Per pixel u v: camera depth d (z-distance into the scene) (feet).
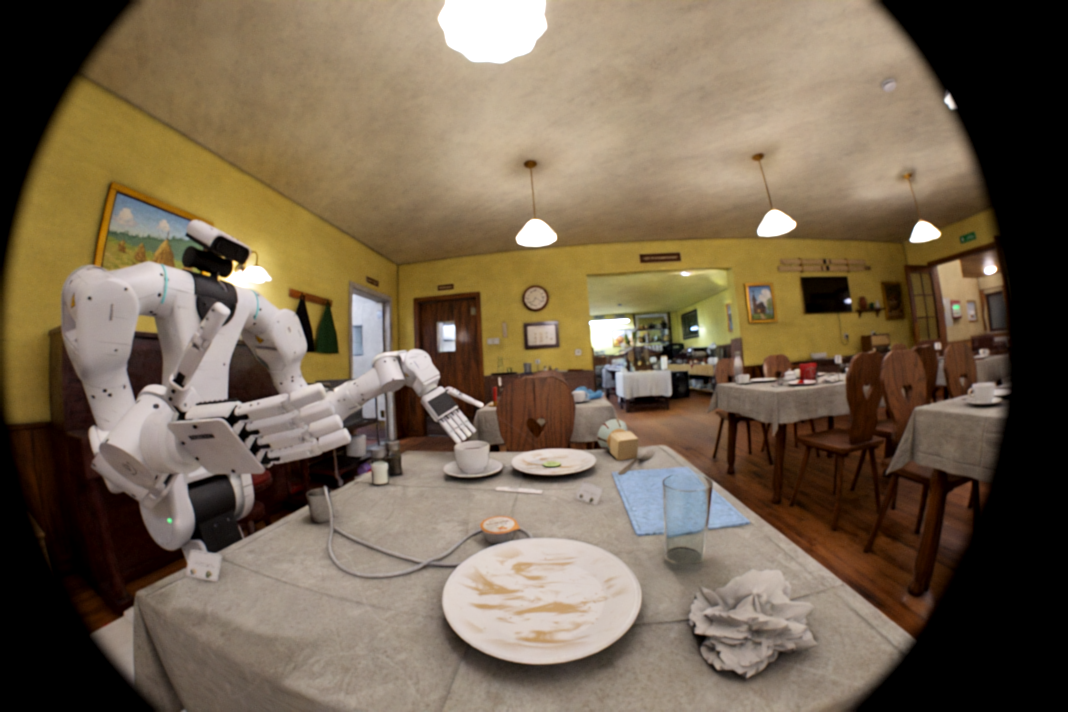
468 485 2.241
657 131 6.858
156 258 4.801
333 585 1.047
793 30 3.374
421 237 13.088
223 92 4.357
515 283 15.274
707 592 0.767
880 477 4.980
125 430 0.731
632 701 0.539
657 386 18.778
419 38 4.287
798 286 12.998
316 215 10.114
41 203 2.394
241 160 6.498
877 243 12.144
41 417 2.517
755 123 6.049
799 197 9.243
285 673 0.590
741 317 13.454
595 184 9.519
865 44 2.996
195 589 0.835
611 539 1.373
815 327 12.735
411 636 0.817
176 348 1.609
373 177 8.411
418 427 15.568
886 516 3.613
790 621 0.577
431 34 4.237
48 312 2.734
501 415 4.396
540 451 2.848
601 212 11.508
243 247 1.983
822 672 0.429
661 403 18.903
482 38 2.760
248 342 2.483
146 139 4.170
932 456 2.009
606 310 32.470
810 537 3.948
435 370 3.083
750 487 6.449
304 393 0.834
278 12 3.199
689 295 25.761
